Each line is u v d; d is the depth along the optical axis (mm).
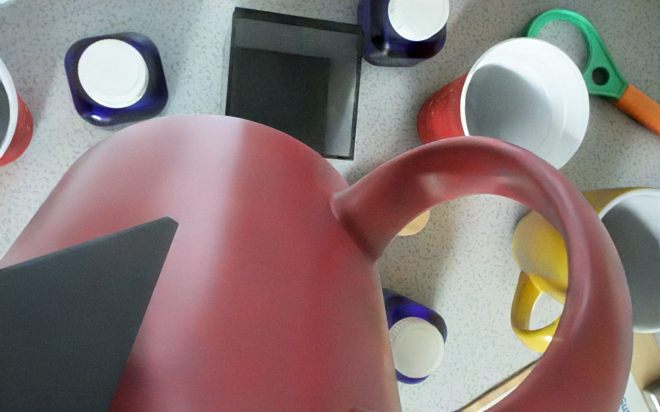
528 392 68
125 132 131
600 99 485
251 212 103
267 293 88
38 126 391
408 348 389
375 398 89
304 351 82
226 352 75
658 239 415
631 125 492
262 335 80
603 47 470
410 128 449
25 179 391
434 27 386
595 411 69
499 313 470
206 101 415
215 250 91
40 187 393
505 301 471
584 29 469
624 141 491
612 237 453
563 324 72
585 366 69
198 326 77
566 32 476
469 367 466
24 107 354
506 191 115
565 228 85
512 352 474
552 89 377
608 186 489
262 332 81
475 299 465
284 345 81
